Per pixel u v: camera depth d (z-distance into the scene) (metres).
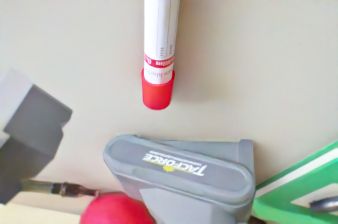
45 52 0.147
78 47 0.143
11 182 0.057
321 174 0.193
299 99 0.157
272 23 0.123
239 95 0.159
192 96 0.163
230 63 0.142
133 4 0.122
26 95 0.059
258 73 0.145
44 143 0.055
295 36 0.127
